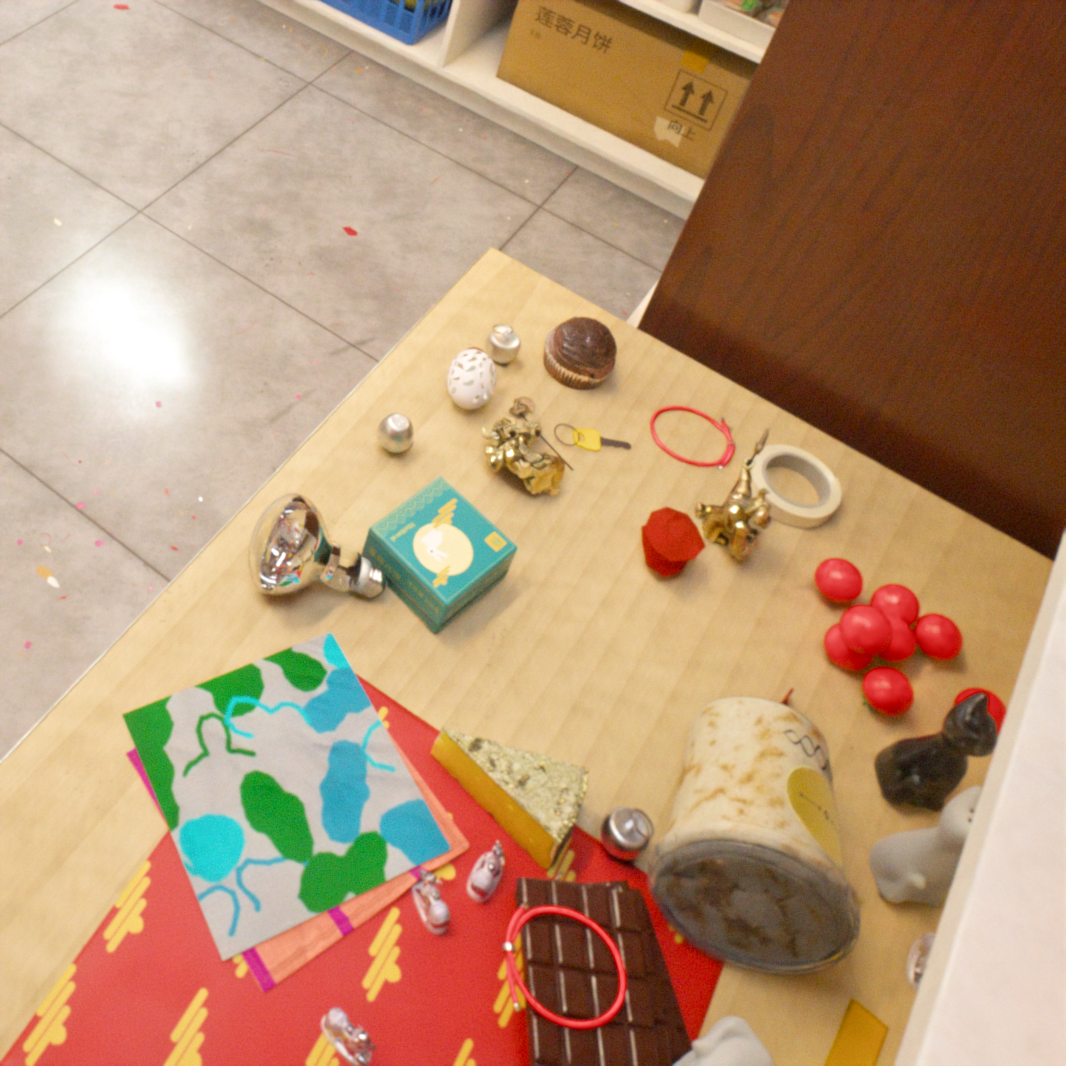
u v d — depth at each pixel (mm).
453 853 868
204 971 805
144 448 2152
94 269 2449
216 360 2309
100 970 800
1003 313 1048
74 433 2162
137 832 863
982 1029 343
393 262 2537
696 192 2632
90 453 2135
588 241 2635
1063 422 1062
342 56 3040
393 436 1092
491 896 853
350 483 1089
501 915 845
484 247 2594
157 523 2047
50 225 2527
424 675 966
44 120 2764
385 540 997
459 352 1211
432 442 1129
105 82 2883
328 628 987
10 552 1984
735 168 1137
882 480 1143
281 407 2243
